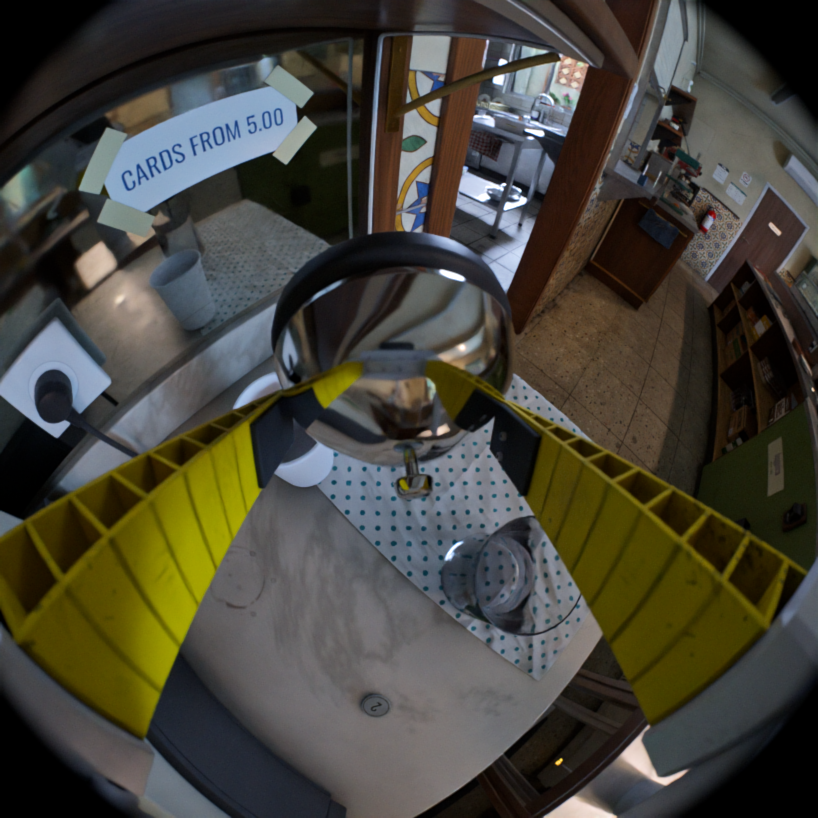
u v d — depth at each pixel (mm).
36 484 148
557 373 1549
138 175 116
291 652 199
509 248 2158
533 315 1685
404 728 168
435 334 67
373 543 259
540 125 2364
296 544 252
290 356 76
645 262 1714
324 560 248
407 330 66
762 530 572
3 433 100
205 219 187
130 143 93
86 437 196
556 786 154
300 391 77
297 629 212
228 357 297
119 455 234
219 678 171
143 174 118
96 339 165
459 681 197
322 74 148
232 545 242
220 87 108
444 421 77
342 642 211
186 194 158
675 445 1388
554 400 1458
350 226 315
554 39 52
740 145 1158
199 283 224
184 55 68
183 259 195
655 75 438
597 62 64
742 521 674
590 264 2100
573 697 737
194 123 118
